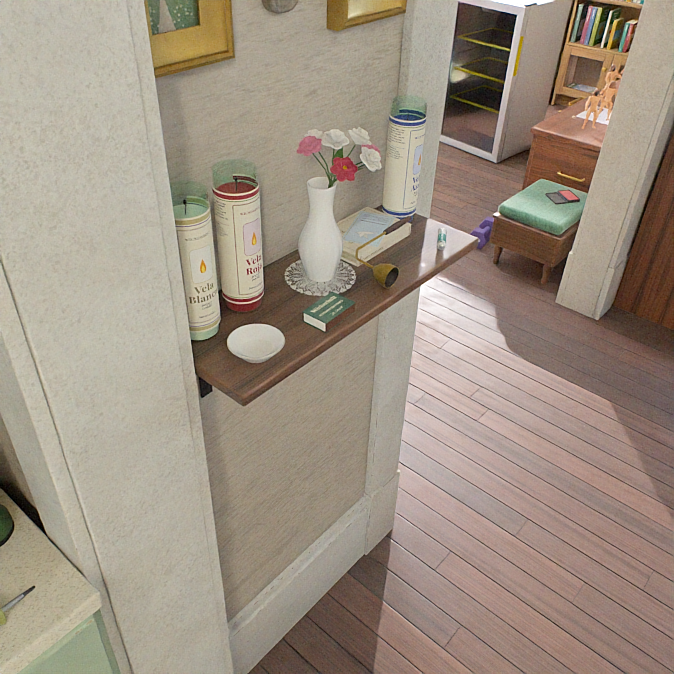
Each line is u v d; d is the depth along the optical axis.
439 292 2.950
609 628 1.745
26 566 0.848
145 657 1.028
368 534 1.831
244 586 1.462
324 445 1.467
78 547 0.814
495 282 3.027
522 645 1.701
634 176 2.451
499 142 3.968
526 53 3.728
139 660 1.018
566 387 2.477
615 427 2.321
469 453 2.204
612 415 2.368
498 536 1.954
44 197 0.582
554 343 2.684
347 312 0.939
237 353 0.845
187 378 0.833
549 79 4.015
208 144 0.863
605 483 2.124
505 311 2.850
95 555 0.845
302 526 1.556
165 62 0.737
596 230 2.639
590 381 2.508
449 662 1.661
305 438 1.389
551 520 2.004
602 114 3.328
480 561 1.886
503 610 1.773
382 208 1.162
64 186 0.592
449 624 1.738
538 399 2.421
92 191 0.615
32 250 0.595
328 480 1.558
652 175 2.504
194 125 0.833
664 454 2.230
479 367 2.553
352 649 1.678
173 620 1.044
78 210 0.612
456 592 1.809
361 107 1.067
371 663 1.652
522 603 1.791
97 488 0.787
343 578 1.831
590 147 3.033
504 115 3.872
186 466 0.900
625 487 2.114
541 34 3.741
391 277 1.015
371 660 1.658
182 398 0.834
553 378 2.515
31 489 0.827
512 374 2.526
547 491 2.090
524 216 2.912
